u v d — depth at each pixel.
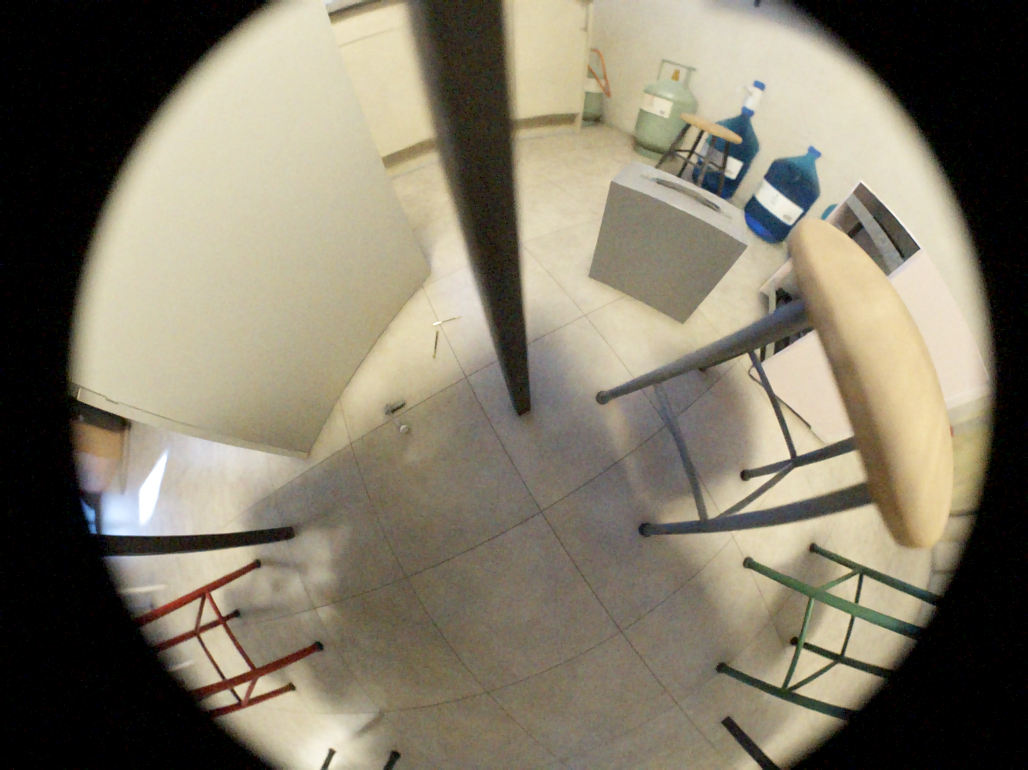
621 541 0.421
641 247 0.479
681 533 0.312
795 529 0.386
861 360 0.064
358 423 0.508
